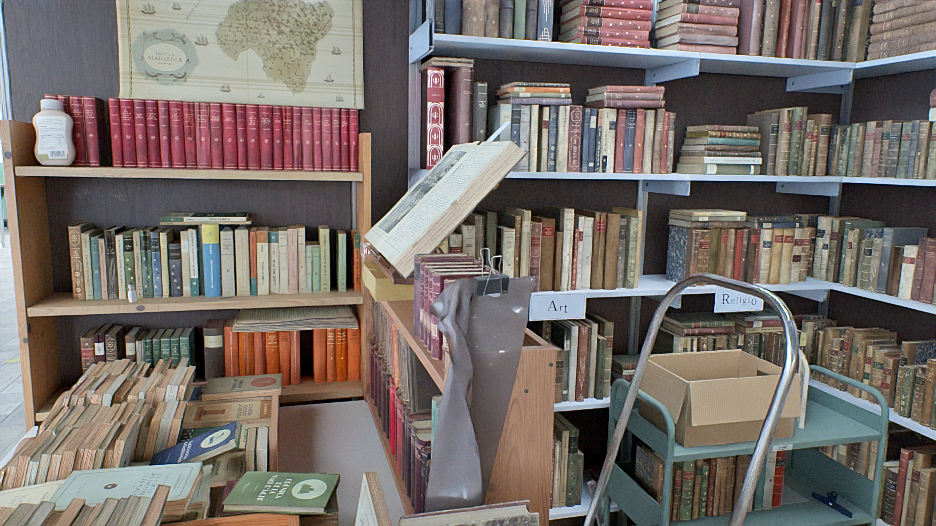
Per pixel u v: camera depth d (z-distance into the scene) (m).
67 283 2.033
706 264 2.320
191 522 1.142
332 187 2.198
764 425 1.166
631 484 2.091
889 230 2.229
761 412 1.955
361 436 1.817
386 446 1.689
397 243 1.522
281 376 1.911
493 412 1.032
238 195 2.123
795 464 2.435
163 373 1.731
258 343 2.062
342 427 1.874
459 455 1.028
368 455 1.703
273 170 2.040
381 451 1.727
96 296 1.917
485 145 1.596
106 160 1.986
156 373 1.698
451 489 1.034
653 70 2.398
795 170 2.342
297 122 2.030
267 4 2.051
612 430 2.204
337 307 2.195
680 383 1.935
